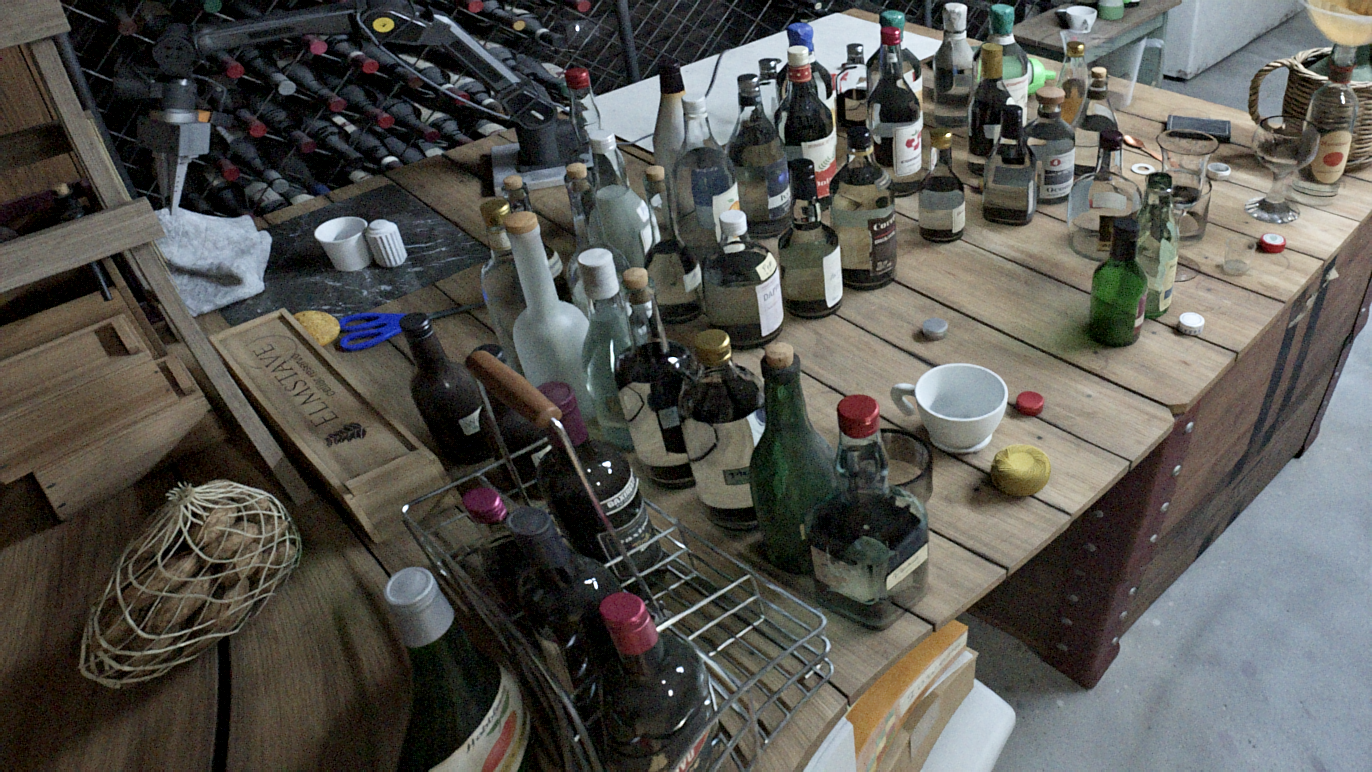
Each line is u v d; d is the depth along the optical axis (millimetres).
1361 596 1496
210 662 766
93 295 950
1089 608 1275
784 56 2033
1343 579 1528
